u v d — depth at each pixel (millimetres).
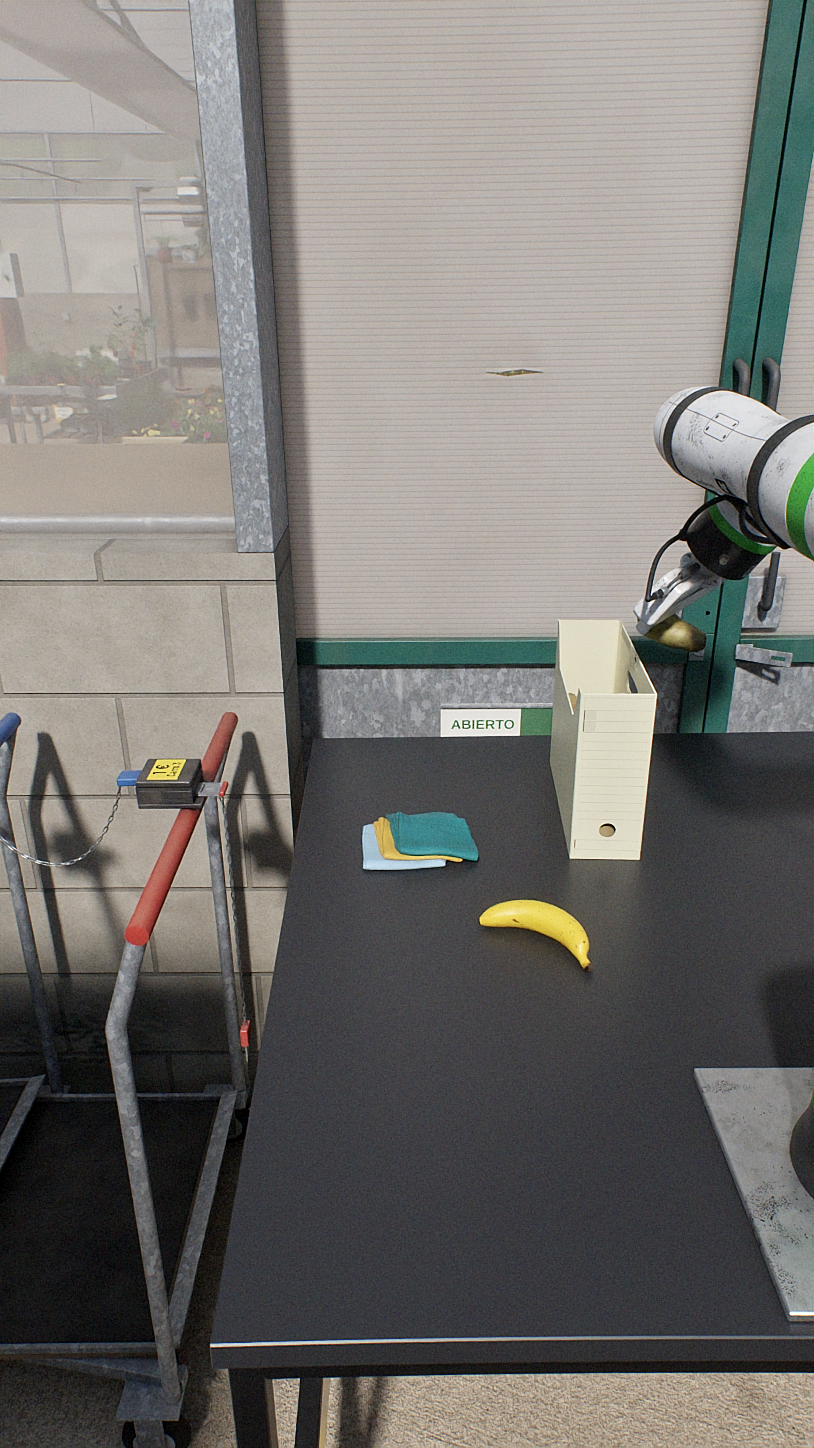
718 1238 883
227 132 1363
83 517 1686
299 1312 824
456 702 1973
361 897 1362
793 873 1408
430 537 1835
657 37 1515
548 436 1757
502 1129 993
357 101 1552
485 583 1870
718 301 1663
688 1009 1151
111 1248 1636
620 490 1795
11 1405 1578
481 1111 1014
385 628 1911
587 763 1381
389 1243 880
